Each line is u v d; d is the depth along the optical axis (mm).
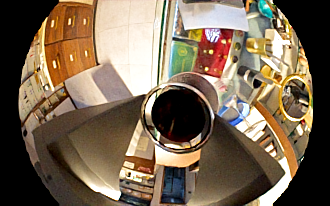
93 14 452
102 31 711
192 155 709
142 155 1224
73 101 1804
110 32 742
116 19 628
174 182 4409
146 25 717
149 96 66
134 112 61
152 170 1014
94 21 557
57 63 308
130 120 57
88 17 382
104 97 1495
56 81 356
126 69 1100
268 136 460
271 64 126
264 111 505
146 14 622
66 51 371
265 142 489
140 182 2128
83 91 1459
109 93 1413
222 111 293
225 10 96
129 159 1089
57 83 375
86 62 743
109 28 700
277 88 408
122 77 1186
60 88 1214
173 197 3412
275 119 350
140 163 1080
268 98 564
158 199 1658
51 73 264
